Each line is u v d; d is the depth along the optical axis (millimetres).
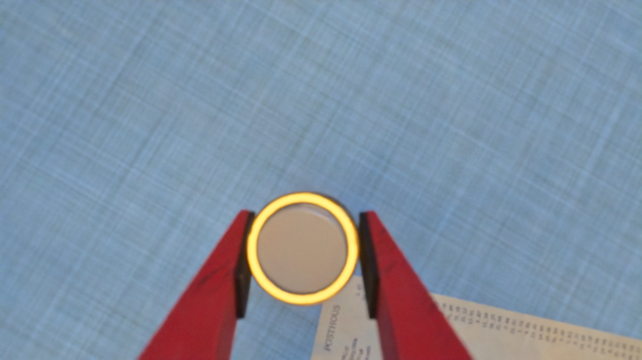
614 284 295
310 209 123
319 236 123
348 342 281
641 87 307
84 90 285
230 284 116
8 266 274
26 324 272
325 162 290
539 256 294
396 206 291
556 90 304
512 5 307
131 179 282
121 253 278
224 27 294
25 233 276
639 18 311
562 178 299
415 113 297
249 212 148
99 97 285
